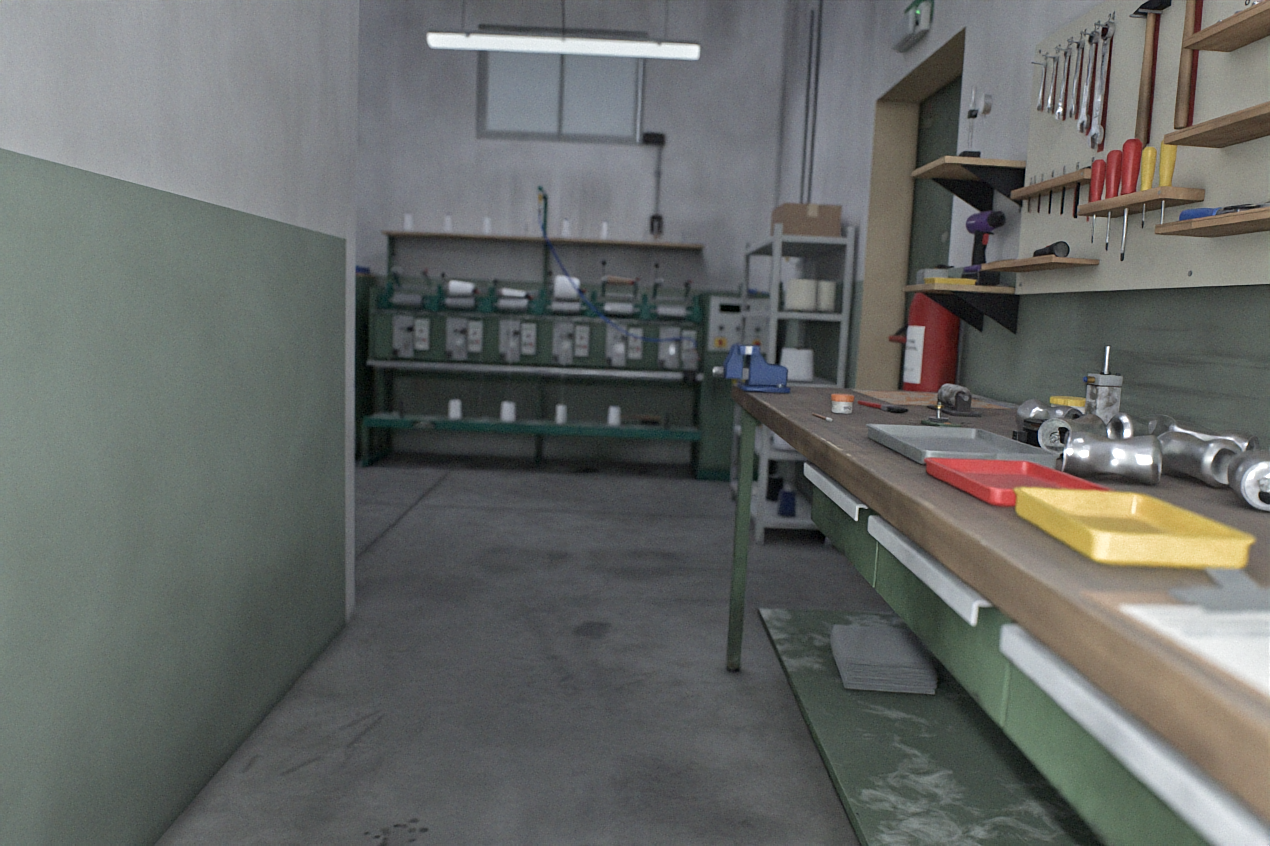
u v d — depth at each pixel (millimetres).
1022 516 923
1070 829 1563
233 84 1936
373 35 6135
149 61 1583
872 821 1575
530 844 1791
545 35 4954
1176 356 1691
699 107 6231
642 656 2824
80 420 1432
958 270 2847
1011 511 963
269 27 2112
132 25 1519
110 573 1537
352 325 2912
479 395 6480
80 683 1453
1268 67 1411
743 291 5157
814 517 1640
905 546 1045
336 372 2767
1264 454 1059
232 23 1912
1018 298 2392
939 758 1817
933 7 3153
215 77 1848
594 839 1819
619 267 6372
